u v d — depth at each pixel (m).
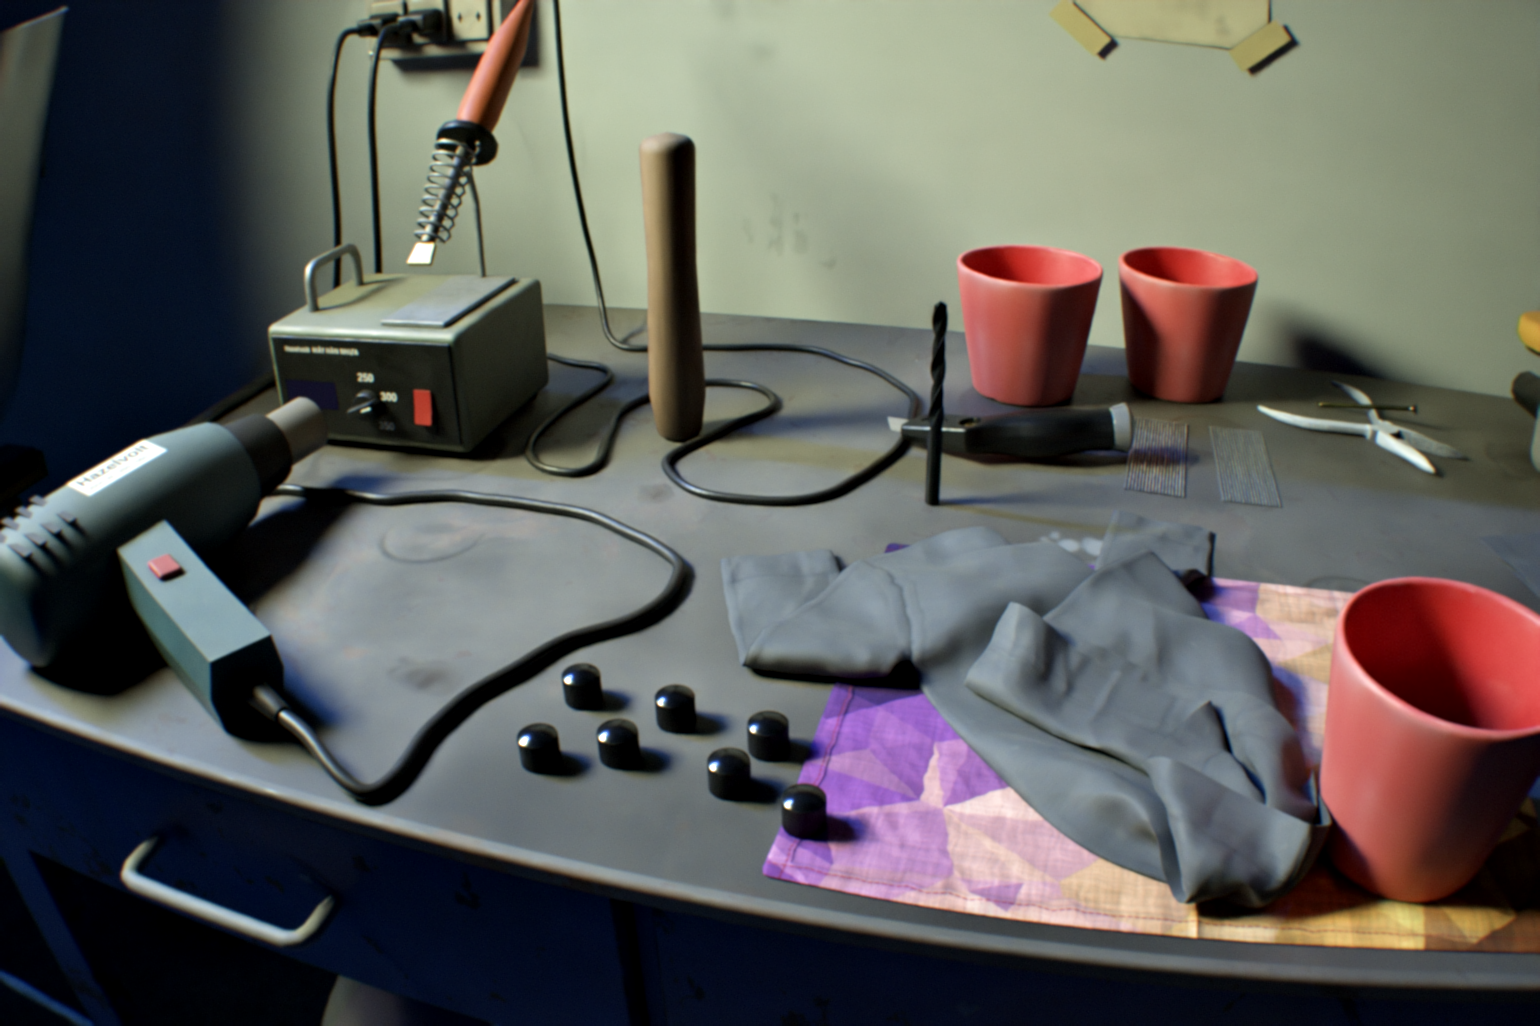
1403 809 0.374
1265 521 0.683
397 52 0.996
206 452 0.619
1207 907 0.410
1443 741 0.350
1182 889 0.410
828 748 0.505
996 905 0.419
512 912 0.481
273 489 0.685
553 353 0.954
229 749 0.499
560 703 0.537
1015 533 0.675
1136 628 0.538
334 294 0.822
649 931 0.480
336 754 0.500
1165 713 0.505
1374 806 0.385
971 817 0.463
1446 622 0.432
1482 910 0.389
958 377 0.893
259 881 0.531
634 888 0.434
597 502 0.717
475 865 0.454
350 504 0.719
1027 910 0.416
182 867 0.550
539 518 0.699
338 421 0.780
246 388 0.909
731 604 0.608
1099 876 0.429
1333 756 0.407
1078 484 0.730
